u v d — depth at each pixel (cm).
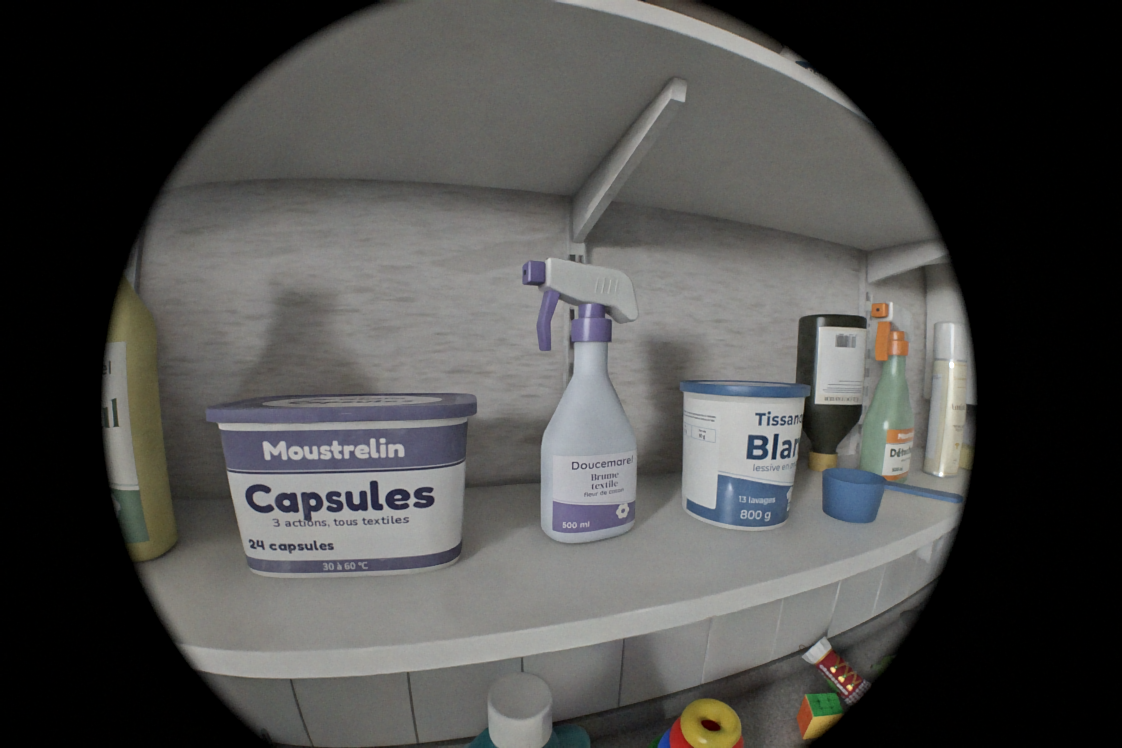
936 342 43.4
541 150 32.9
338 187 38.1
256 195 36.1
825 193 37.4
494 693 30.9
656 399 49.8
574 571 26.0
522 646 19.9
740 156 32.1
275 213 36.8
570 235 44.7
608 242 45.9
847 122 23.8
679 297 49.0
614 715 52.6
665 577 25.0
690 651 55.4
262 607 20.3
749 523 31.4
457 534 26.6
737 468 31.2
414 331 41.7
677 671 55.3
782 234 52.0
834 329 44.9
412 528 24.7
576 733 33.7
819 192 37.4
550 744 30.5
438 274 41.6
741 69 20.8
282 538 23.1
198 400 36.9
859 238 49.9
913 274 60.8
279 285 37.8
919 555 68.6
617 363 47.9
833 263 55.0
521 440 46.0
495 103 26.1
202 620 18.1
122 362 21.0
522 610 21.6
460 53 20.7
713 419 32.2
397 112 26.6
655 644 53.5
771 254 51.9
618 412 30.6
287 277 37.9
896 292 59.7
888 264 51.8
